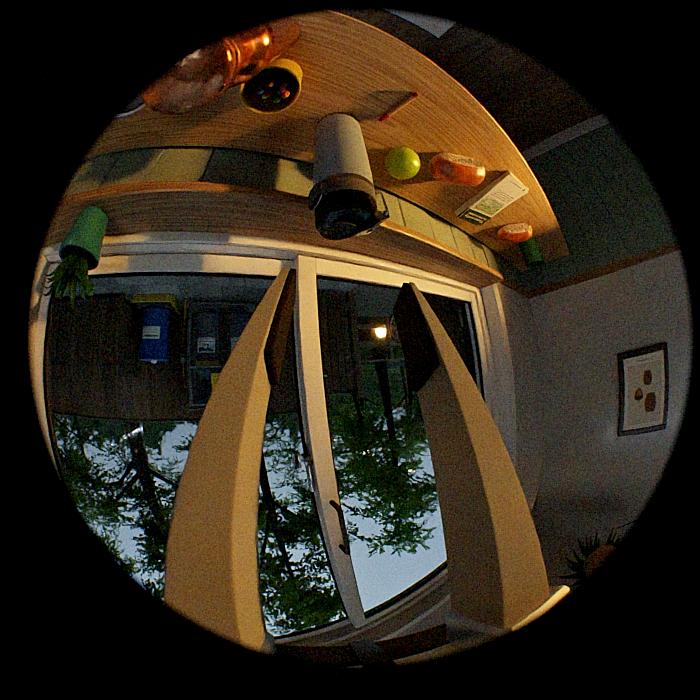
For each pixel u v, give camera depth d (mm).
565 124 472
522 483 673
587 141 427
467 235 681
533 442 772
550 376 909
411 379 56
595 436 627
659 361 343
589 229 639
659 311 345
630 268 475
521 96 438
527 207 485
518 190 397
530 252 653
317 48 112
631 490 314
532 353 877
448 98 206
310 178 364
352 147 223
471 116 236
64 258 96
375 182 438
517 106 515
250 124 231
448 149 331
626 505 297
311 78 168
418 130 289
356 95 212
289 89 149
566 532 563
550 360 914
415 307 59
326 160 219
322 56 128
